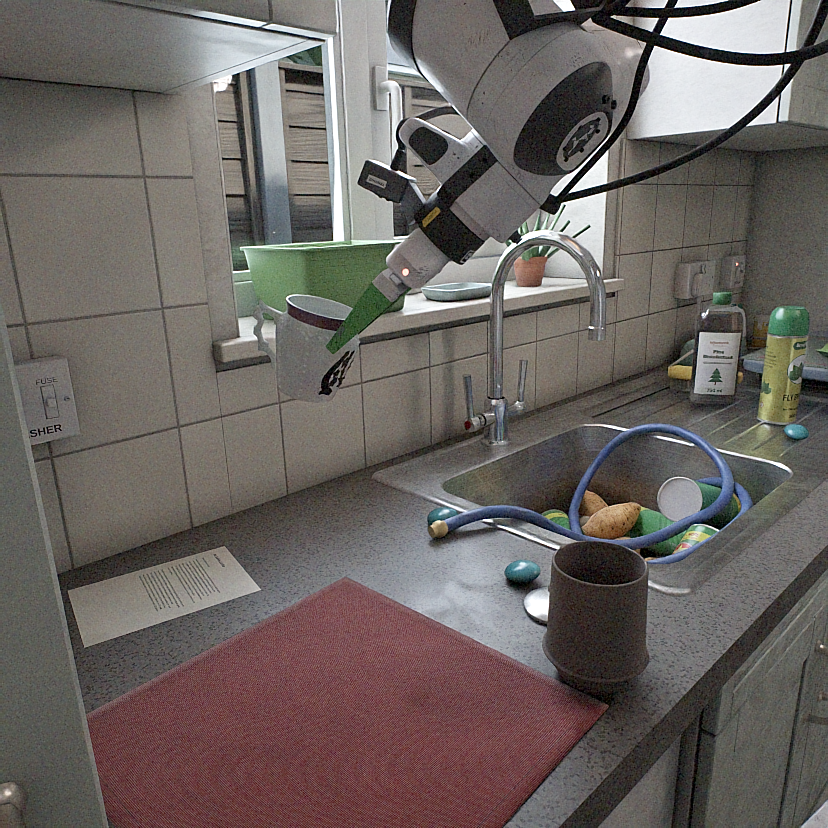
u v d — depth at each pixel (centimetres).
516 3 42.4
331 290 97.1
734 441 116.5
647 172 55.3
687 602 68.8
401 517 90.3
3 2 43.9
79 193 72.4
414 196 59.4
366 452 108.3
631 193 147.8
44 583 21.9
